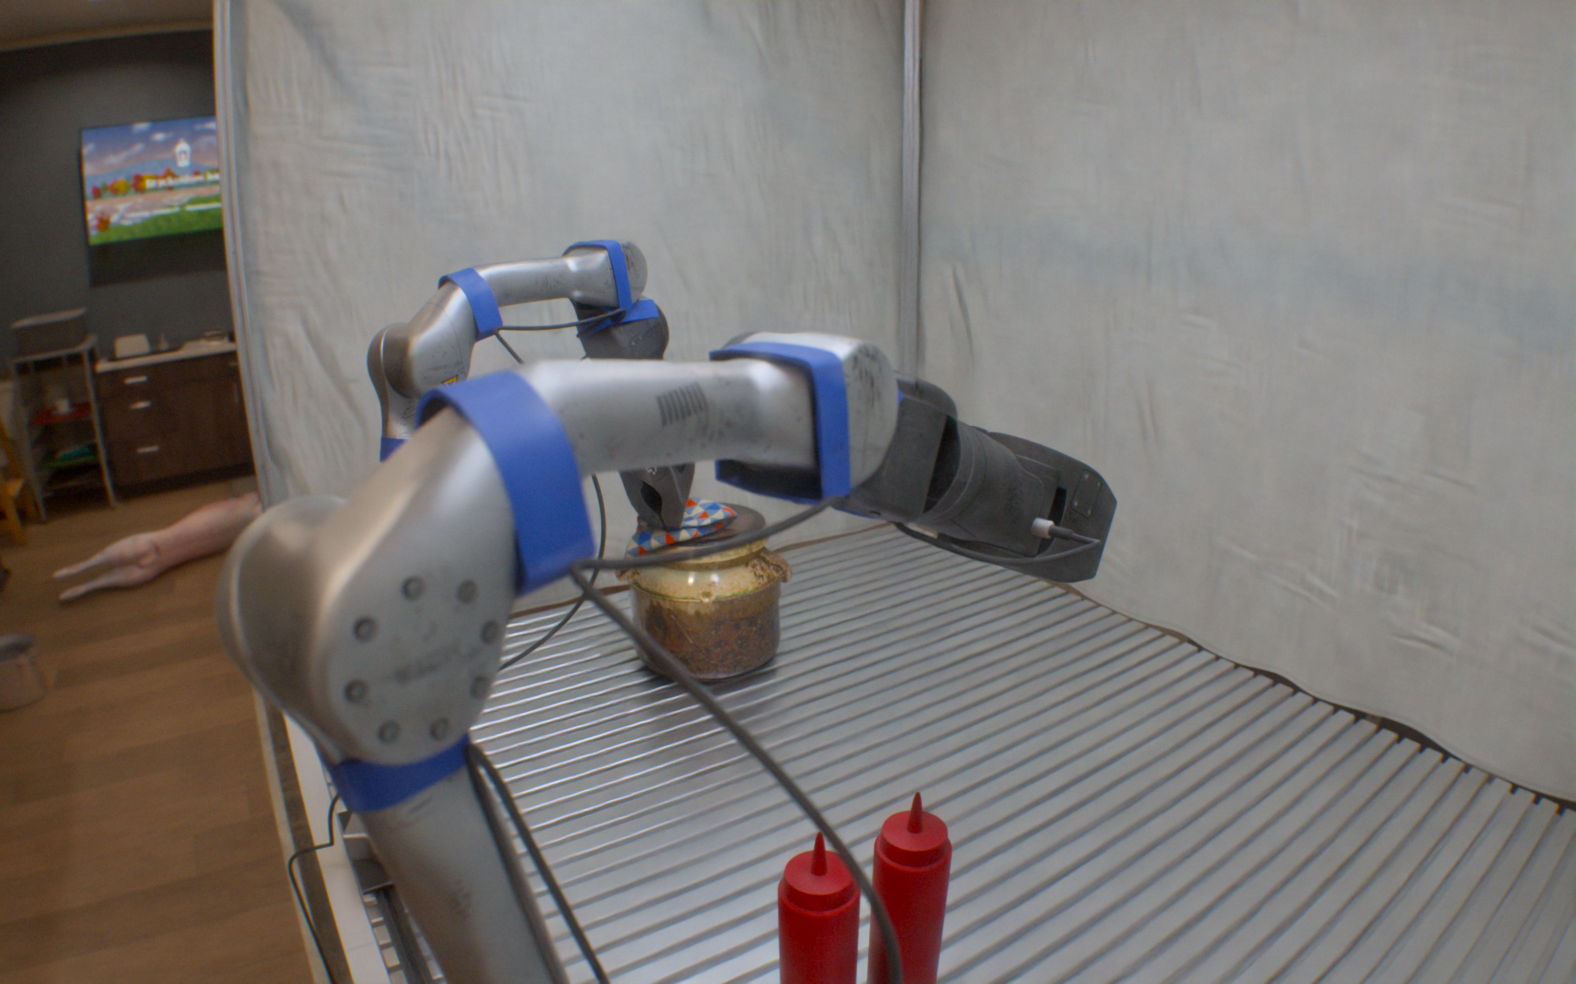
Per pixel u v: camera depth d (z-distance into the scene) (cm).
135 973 148.0
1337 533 104.0
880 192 151.7
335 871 78.6
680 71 126.4
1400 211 89.6
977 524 53.1
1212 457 118.0
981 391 150.7
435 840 27.2
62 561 357.1
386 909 71.5
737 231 138.2
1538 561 82.9
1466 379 87.4
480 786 27.1
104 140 408.7
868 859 83.8
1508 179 78.5
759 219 139.9
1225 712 106.7
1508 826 79.9
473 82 110.2
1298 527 108.6
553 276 81.9
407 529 22.8
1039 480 56.2
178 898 171.3
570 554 27.1
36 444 408.8
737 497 151.3
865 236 152.1
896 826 61.9
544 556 26.3
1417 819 83.2
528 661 120.3
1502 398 84.9
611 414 29.8
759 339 41.2
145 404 433.0
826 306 152.3
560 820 88.7
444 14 105.5
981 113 139.3
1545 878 71.4
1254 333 109.1
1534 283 79.2
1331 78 91.4
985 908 76.7
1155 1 109.0
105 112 413.2
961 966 70.5
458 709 24.4
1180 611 127.1
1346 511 102.4
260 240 100.8
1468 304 85.1
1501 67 75.4
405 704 22.8
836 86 141.5
